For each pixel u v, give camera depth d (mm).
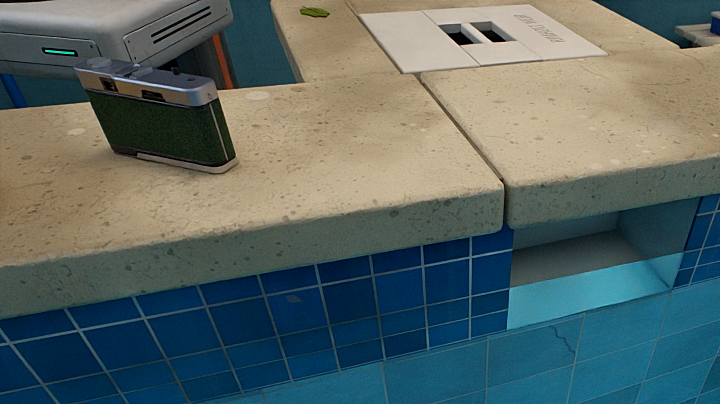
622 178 520
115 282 418
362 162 498
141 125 462
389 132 544
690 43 2461
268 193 455
